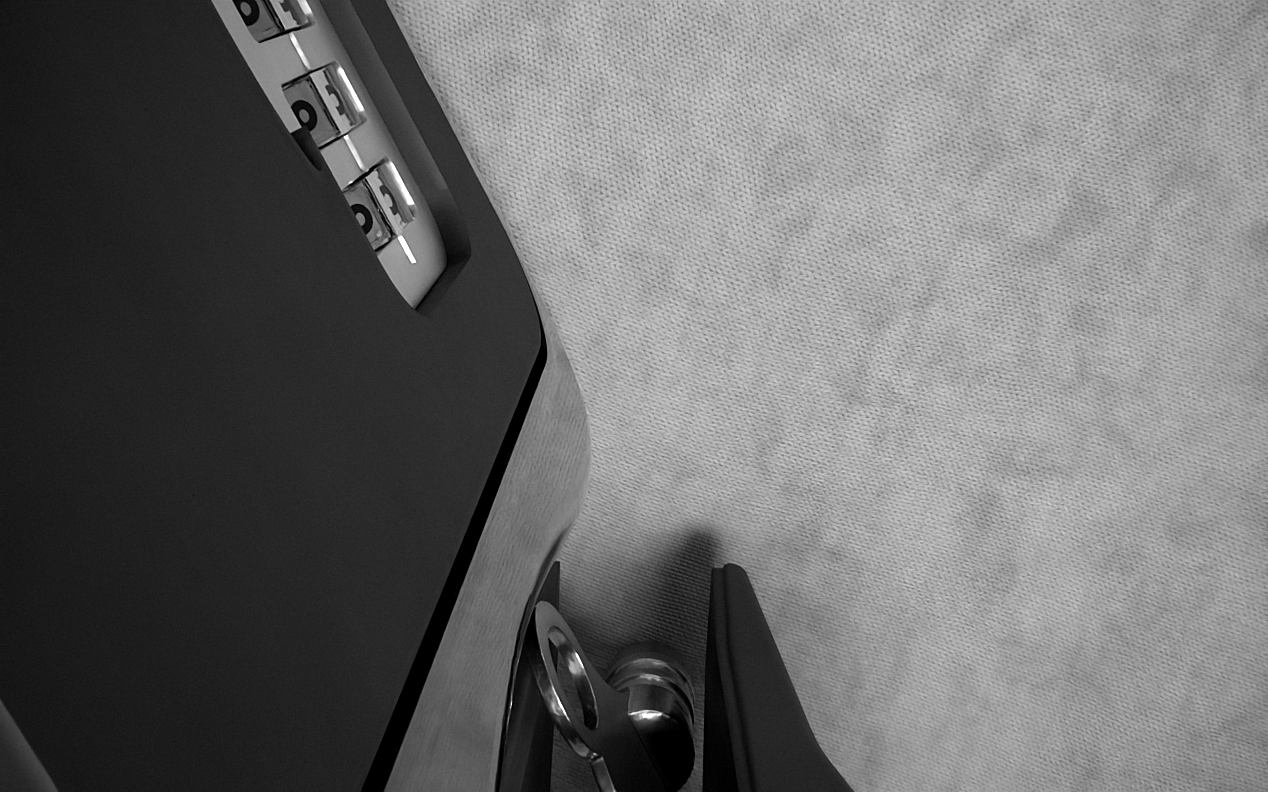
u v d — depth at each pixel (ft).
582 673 0.503
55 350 0.214
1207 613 0.571
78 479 0.205
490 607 0.349
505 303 0.457
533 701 0.476
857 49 0.528
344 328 0.322
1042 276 0.543
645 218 0.544
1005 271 0.543
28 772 0.174
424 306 0.400
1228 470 0.558
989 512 0.562
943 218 0.540
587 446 0.502
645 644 0.575
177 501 0.226
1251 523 0.562
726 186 0.540
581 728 0.474
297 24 0.405
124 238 0.247
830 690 0.581
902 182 0.538
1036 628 0.575
